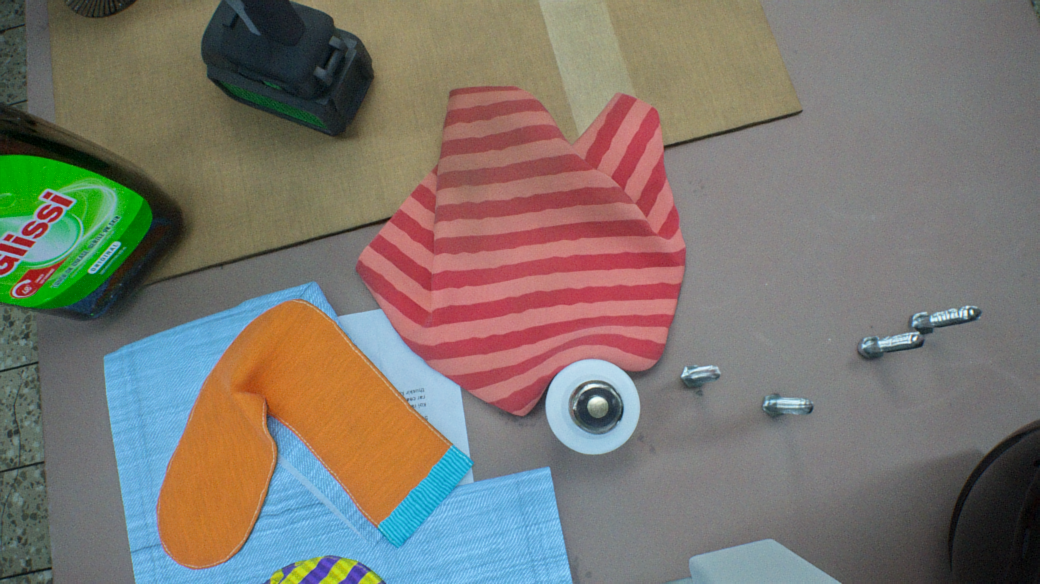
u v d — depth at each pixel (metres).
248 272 0.393
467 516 0.352
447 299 0.362
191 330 0.384
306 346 0.366
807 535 0.344
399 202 0.391
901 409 0.354
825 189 0.383
